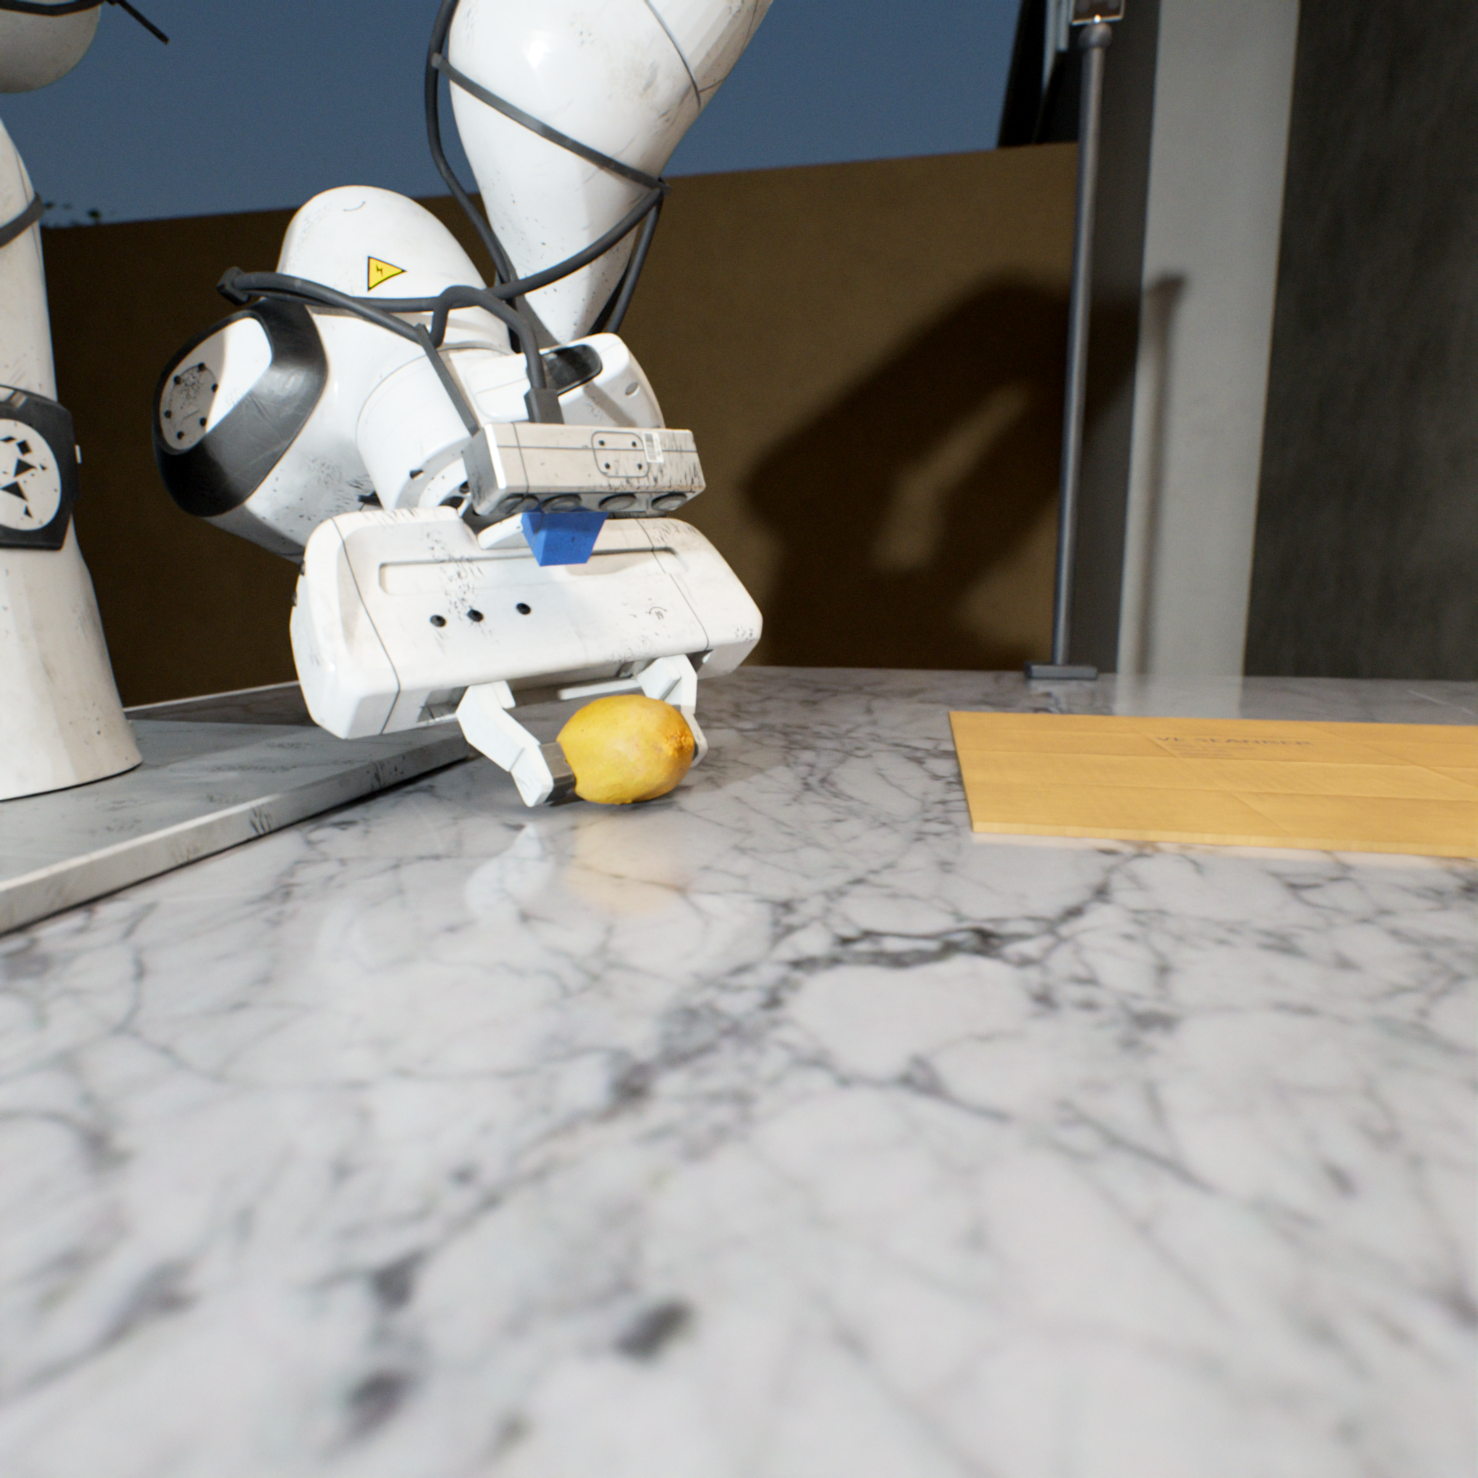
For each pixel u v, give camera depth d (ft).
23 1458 0.307
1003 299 11.749
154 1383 0.336
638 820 1.137
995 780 1.316
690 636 1.343
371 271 1.346
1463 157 5.247
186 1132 0.490
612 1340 0.356
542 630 1.213
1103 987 0.669
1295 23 7.746
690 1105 0.516
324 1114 0.507
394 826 1.106
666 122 1.434
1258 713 2.104
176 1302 0.374
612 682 1.353
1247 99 7.891
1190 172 8.051
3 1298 0.376
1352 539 6.449
